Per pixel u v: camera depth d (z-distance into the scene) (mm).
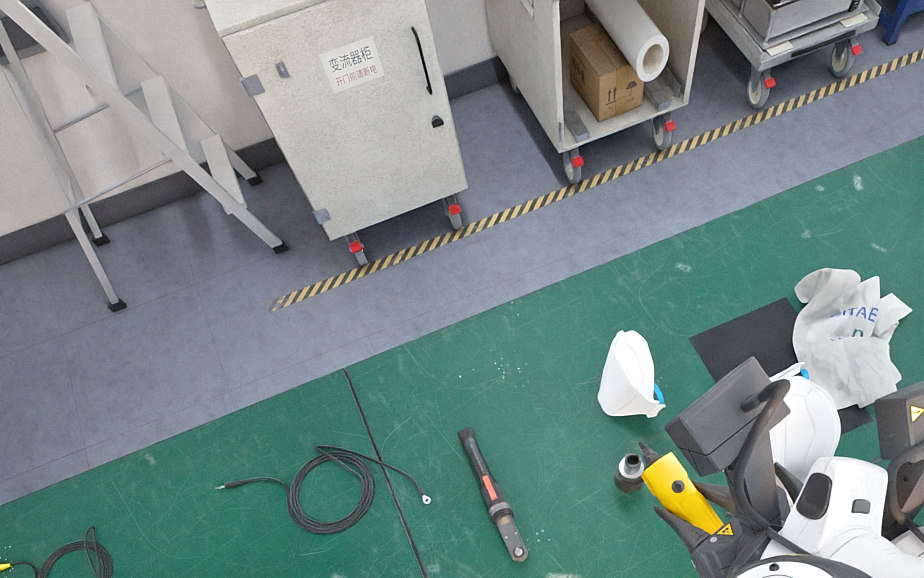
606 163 2124
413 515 869
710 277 974
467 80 2222
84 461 1851
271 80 1403
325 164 1632
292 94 1448
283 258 2063
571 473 877
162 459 919
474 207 2091
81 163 1950
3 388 1952
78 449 1866
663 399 829
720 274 975
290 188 2163
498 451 895
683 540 470
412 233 2069
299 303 1999
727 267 978
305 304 1997
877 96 2158
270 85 1411
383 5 1364
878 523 374
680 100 1964
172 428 1872
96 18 1567
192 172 1724
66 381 1948
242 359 1940
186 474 909
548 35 1624
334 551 858
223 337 1971
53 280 2084
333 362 1919
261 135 2101
